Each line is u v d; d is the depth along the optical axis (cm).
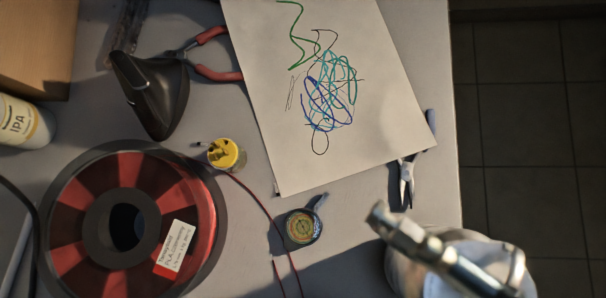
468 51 125.3
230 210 40.6
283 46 43.5
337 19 43.7
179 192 35.1
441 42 42.5
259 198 40.7
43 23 40.5
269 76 43.0
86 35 45.6
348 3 44.0
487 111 121.2
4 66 35.7
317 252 39.2
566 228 113.2
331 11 43.9
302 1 44.5
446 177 39.8
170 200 35.0
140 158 35.9
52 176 42.6
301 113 42.0
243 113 42.5
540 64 122.9
